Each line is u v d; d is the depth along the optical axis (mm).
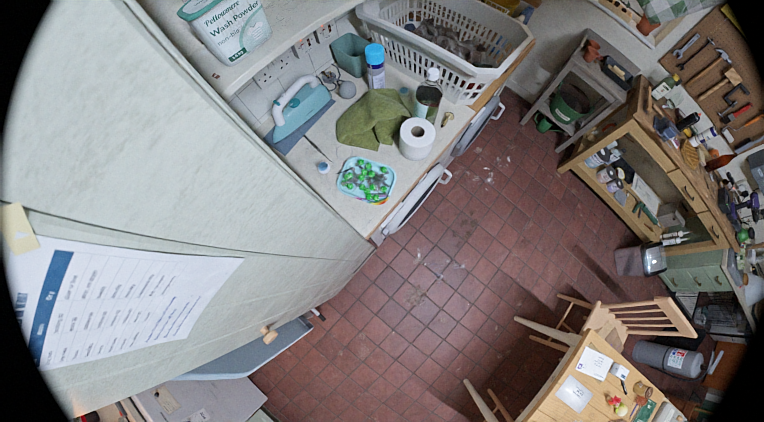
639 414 543
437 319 1432
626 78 1049
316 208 319
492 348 1360
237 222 191
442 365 1338
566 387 658
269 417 1164
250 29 376
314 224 352
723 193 670
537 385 1250
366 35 931
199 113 102
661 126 791
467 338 1387
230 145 135
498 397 1245
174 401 687
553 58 1426
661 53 777
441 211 1642
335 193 745
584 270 1482
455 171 1726
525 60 1625
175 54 83
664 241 1239
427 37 866
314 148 793
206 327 250
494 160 1751
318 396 1274
